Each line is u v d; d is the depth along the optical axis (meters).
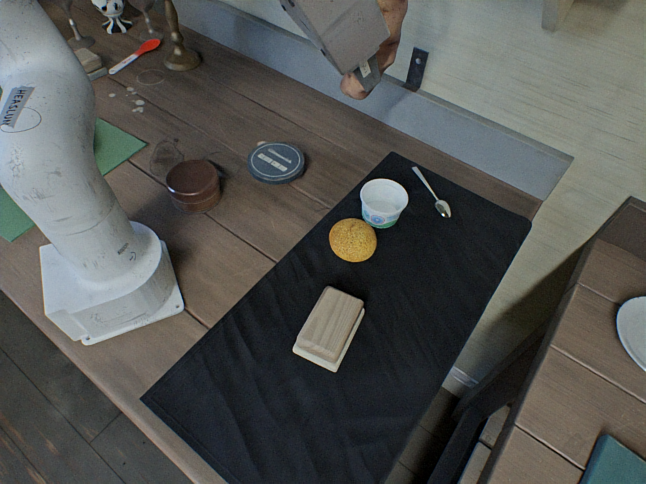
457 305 0.586
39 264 0.592
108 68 0.892
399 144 0.792
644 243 0.658
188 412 0.483
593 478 0.466
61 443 1.256
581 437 0.510
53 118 0.363
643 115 0.567
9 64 0.390
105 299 0.482
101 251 0.449
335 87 0.845
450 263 0.630
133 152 0.734
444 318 0.574
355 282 0.601
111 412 1.317
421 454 1.293
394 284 0.603
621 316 0.591
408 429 0.484
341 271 0.611
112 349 0.524
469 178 0.746
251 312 0.564
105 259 0.460
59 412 1.309
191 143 0.763
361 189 0.652
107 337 0.529
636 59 0.532
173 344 0.532
